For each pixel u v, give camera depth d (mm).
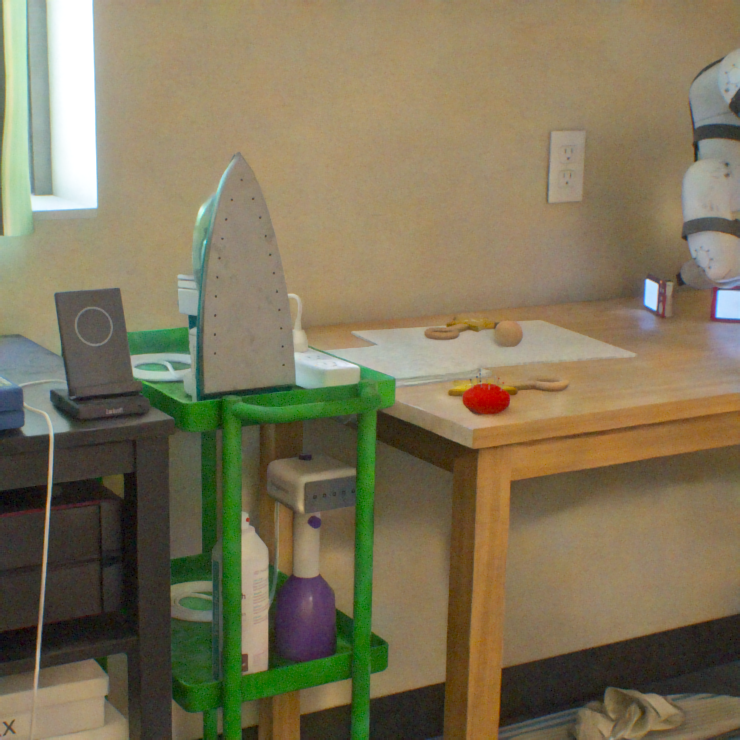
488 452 1638
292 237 2131
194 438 2129
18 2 1859
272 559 2127
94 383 1518
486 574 1677
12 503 1533
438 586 2406
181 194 2033
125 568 1559
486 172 2266
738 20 2436
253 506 2203
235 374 1584
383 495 2312
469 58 2204
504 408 1642
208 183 2048
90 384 1515
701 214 2022
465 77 2209
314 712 2341
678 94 2411
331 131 2122
